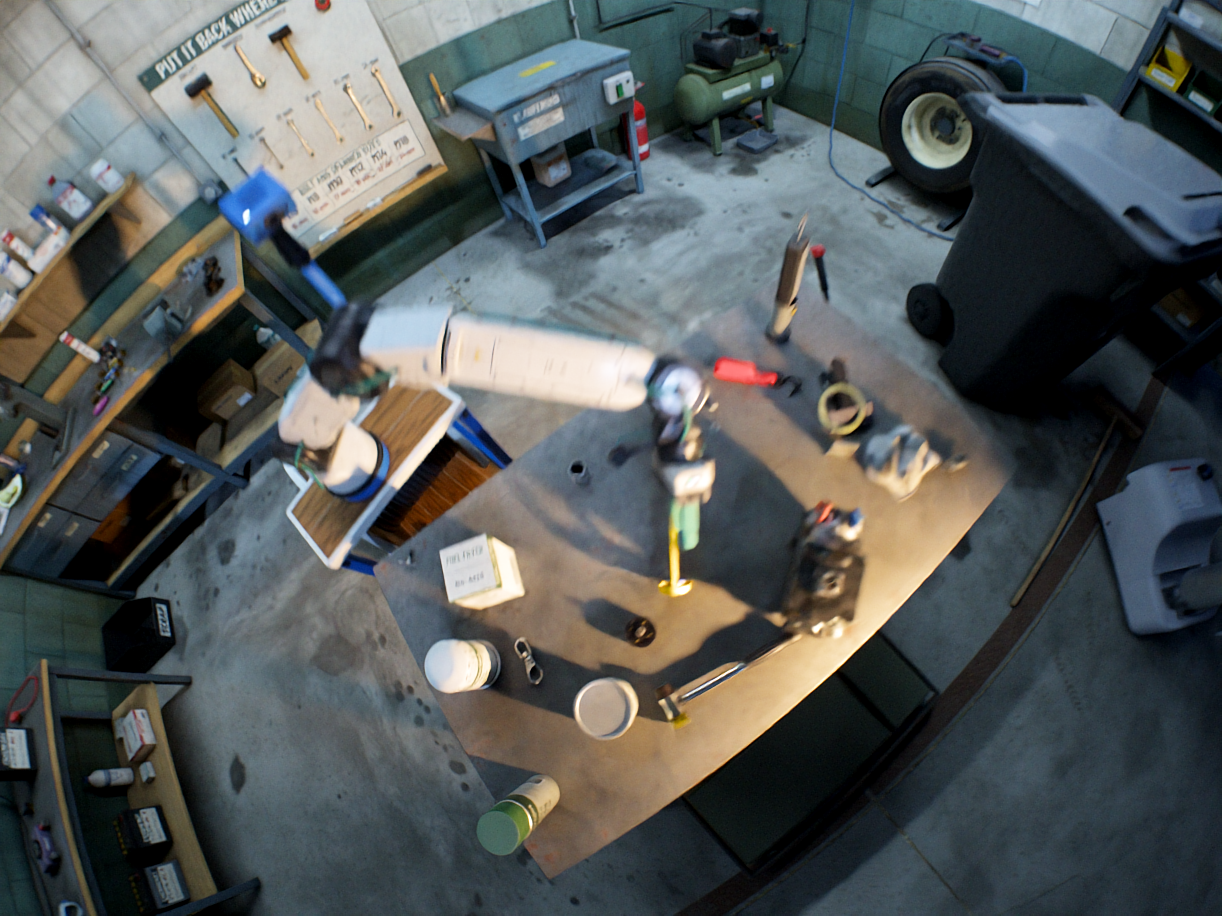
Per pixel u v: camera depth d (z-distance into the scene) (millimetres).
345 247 2155
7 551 1177
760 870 1095
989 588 1383
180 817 1202
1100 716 1098
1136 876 794
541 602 805
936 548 727
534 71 1759
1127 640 1172
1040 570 1363
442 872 1267
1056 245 962
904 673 1239
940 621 1377
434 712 1520
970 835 1060
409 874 1270
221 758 1519
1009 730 1173
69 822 739
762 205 2344
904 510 765
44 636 1307
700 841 1226
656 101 2565
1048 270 1029
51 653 1301
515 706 735
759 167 2510
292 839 1349
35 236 1003
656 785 651
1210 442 1355
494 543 763
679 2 1964
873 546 751
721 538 803
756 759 1232
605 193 2587
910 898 1015
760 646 718
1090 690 1146
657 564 802
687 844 1227
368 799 1403
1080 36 1052
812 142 2581
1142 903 733
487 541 733
